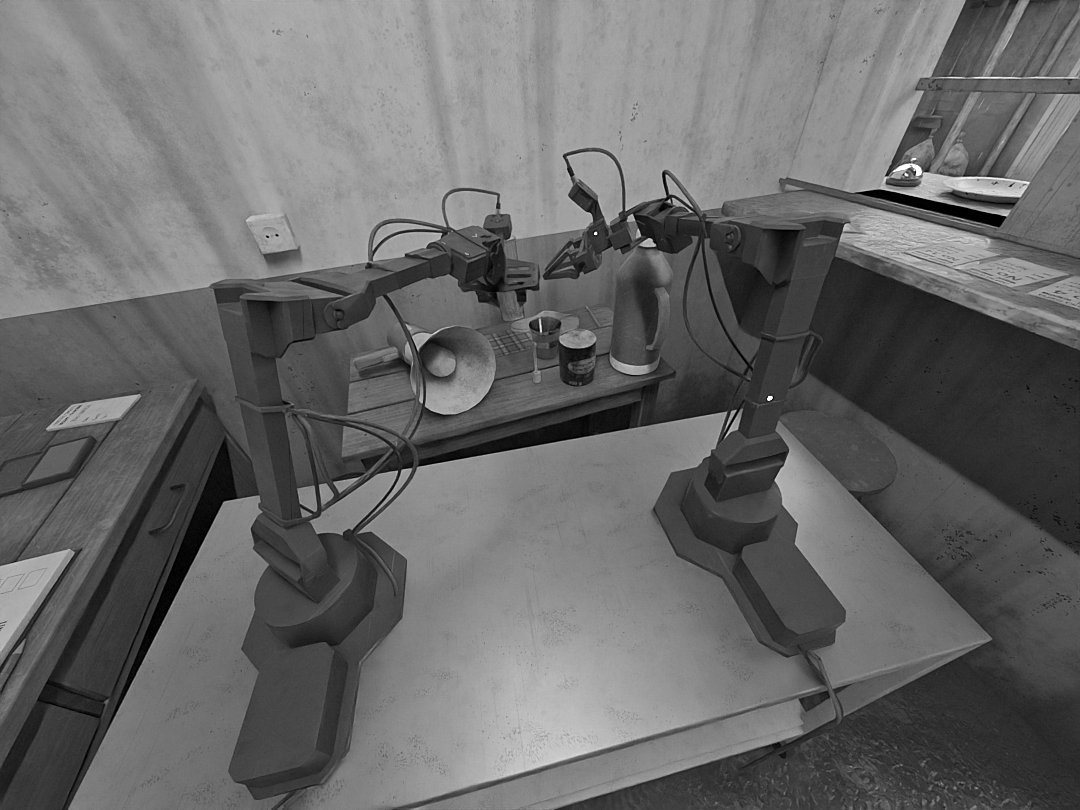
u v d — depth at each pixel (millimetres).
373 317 1087
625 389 962
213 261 892
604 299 1301
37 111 681
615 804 915
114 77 686
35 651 512
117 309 887
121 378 974
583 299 1274
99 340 911
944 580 1096
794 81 1073
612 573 576
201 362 1012
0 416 939
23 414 898
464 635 521
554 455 756
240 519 674
